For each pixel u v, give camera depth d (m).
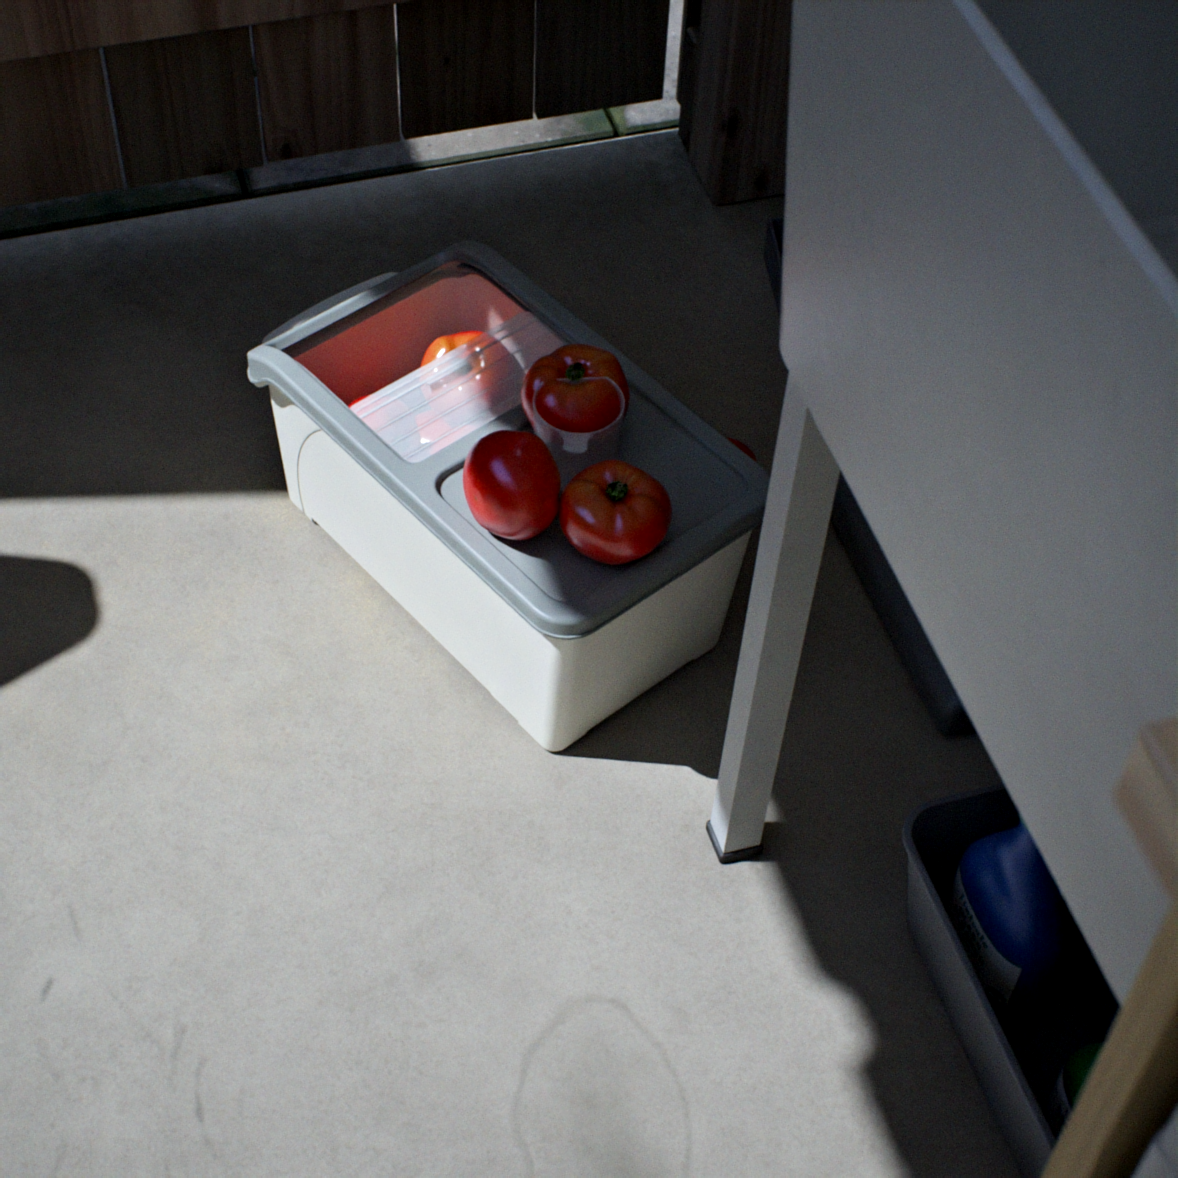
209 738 1.649
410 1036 1.483
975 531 0.932
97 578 1.753
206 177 2.104
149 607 1.735
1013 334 0.836
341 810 1.607
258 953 1.524
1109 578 0.803
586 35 2.040
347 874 1.570
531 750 1.649
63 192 2.000
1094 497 0.798
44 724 1.653
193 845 1.583
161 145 1.992
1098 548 0.806
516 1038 1.484
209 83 1.955
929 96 0.860
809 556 1.300
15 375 1.910
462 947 1.531
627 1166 1.423
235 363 1.928
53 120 1.936
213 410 1.887
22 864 1.568
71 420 1.874
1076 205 0.751
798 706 1.684
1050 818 0.928
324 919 1.544
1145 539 0.763
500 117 2.086
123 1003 1.494
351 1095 1.452
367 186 2.100
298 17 1.885
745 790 1.510
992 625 0.940
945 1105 1.459
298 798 1.614
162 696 1.675
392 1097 1.452
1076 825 0.899
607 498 1.485
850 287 1.017
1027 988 1.436
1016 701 0.934
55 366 1.919
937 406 0.940
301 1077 1.460
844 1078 1.470
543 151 2.144
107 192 2.085
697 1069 1.472
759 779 1.503
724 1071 1.471
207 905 1.549
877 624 1.743
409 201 2.087
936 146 0.866
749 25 1.930
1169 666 0.769
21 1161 1.414
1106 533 0.795
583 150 2.147
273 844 1.585
